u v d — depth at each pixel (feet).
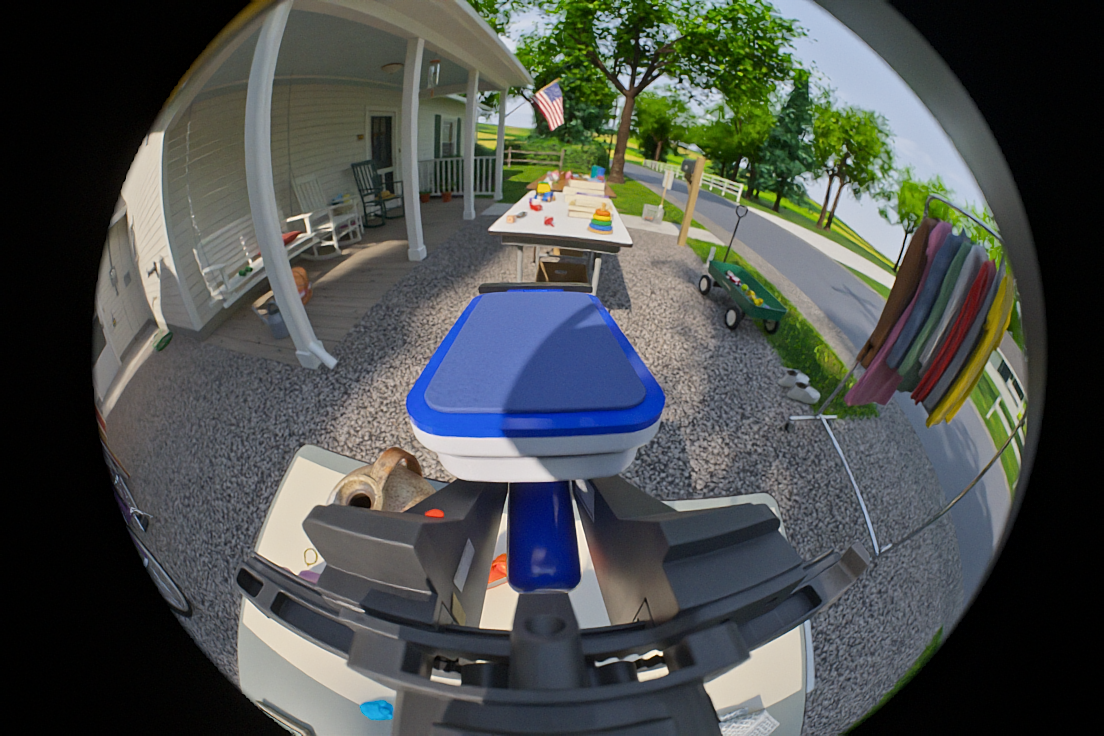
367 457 3.384
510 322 0.360
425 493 0.815
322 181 8.734
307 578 0.565
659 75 22.594
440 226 11.836
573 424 0.198
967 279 0.893
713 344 6.441
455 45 5.711
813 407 4.943
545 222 4.032
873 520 2.712
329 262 8.519
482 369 0.252
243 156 3.830
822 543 2.671
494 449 0.197
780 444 4.236
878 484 3.287
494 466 0.223
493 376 0.242
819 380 5.788
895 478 3.293
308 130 6.450
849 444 4.172
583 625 0.760
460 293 7.102
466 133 10.131
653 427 0.214
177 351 3.503
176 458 1.603
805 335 7.537
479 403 0.206
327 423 3.642
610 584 0.222
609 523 0.230
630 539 0.188
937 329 1.464
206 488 1.762
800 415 4.811
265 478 2.541
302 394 3.940
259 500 2.237
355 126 9.253
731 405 4.934
